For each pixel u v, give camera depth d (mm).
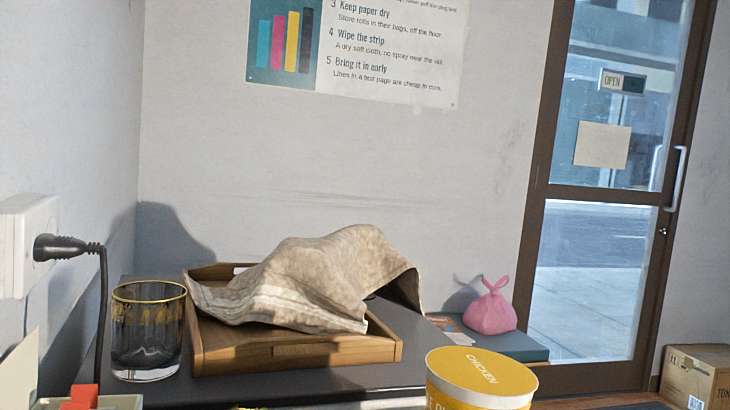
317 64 1863
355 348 648
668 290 2604
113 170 1137
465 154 2117
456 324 2027
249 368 600
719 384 2382
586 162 2363
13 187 485
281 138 1865
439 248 2144
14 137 480
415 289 876
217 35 1744
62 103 652
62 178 674
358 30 1892
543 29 2147
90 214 889
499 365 464
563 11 2182
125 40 1219
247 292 748
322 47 1859
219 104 1779
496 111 2134
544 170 2273
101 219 1010
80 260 824
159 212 1769
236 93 1792
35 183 555
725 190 2627
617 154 2413
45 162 589
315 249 733
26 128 514
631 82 2363
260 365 604
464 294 2218
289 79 1839
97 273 999
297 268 721
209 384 569
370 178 1999
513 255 2269
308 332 709
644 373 2643
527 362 1841
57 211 509
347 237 857
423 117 2032
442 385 425
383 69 1945
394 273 878
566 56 2221
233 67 1776
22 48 489
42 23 549
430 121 2045
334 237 819
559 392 2493
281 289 729
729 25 2469
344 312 687
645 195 2481
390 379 624
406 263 869
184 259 1819
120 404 419
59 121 642
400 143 2017
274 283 725
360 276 873
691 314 2683
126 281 893
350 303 684
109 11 971
